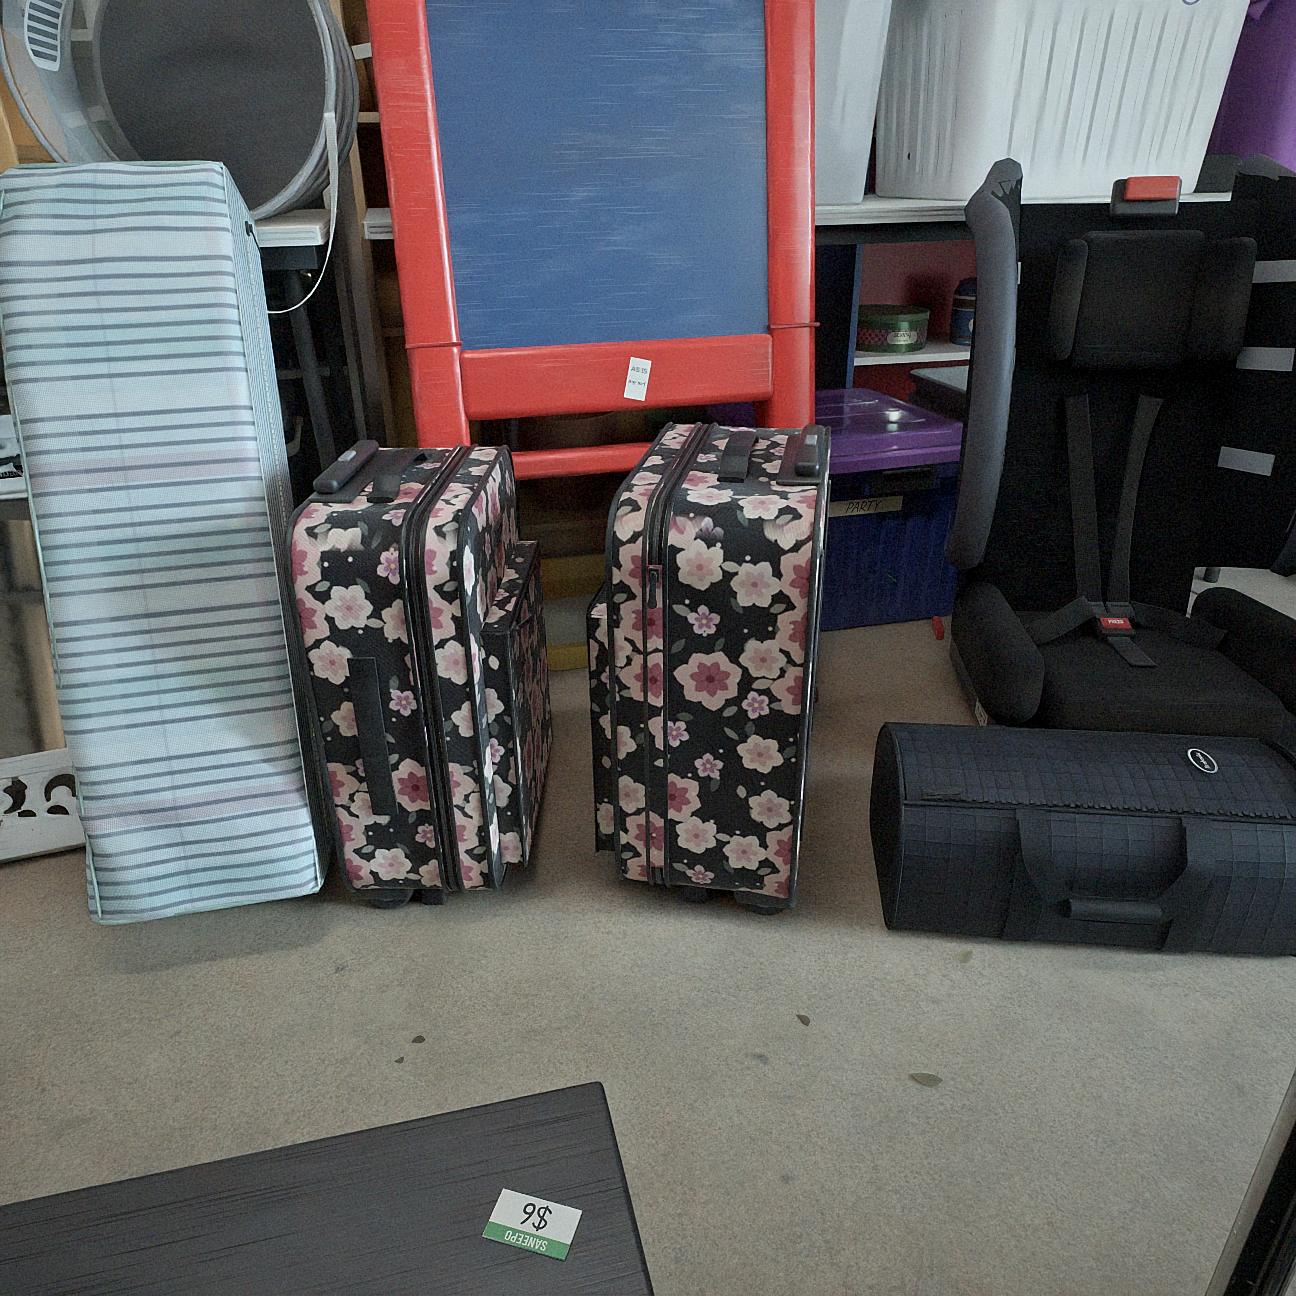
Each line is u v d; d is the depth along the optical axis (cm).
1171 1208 82.7
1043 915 107.3
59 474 99.0
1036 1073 95.1
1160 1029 99.7
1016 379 148.2
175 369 100.5
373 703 100.1
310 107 149.7
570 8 123.1
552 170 127.9
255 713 105.3
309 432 228.0
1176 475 150.5
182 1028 102.0
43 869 125.8
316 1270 34.7
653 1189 85.0
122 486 100.3
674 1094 93.7
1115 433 150.0
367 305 220.1
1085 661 135.8
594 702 107.2
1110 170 166.2
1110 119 162.5
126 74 144.1
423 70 120.5
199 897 106.0
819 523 91.7
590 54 125.1
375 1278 34.4
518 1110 40.4
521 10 122.0
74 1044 100.3
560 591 204.6
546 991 105.7
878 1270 78.5
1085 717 126.1
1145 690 126.3
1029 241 142.1
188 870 105.5
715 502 96.0
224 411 101.7
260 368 111.2
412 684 99.8
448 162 124.9
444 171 125.1
